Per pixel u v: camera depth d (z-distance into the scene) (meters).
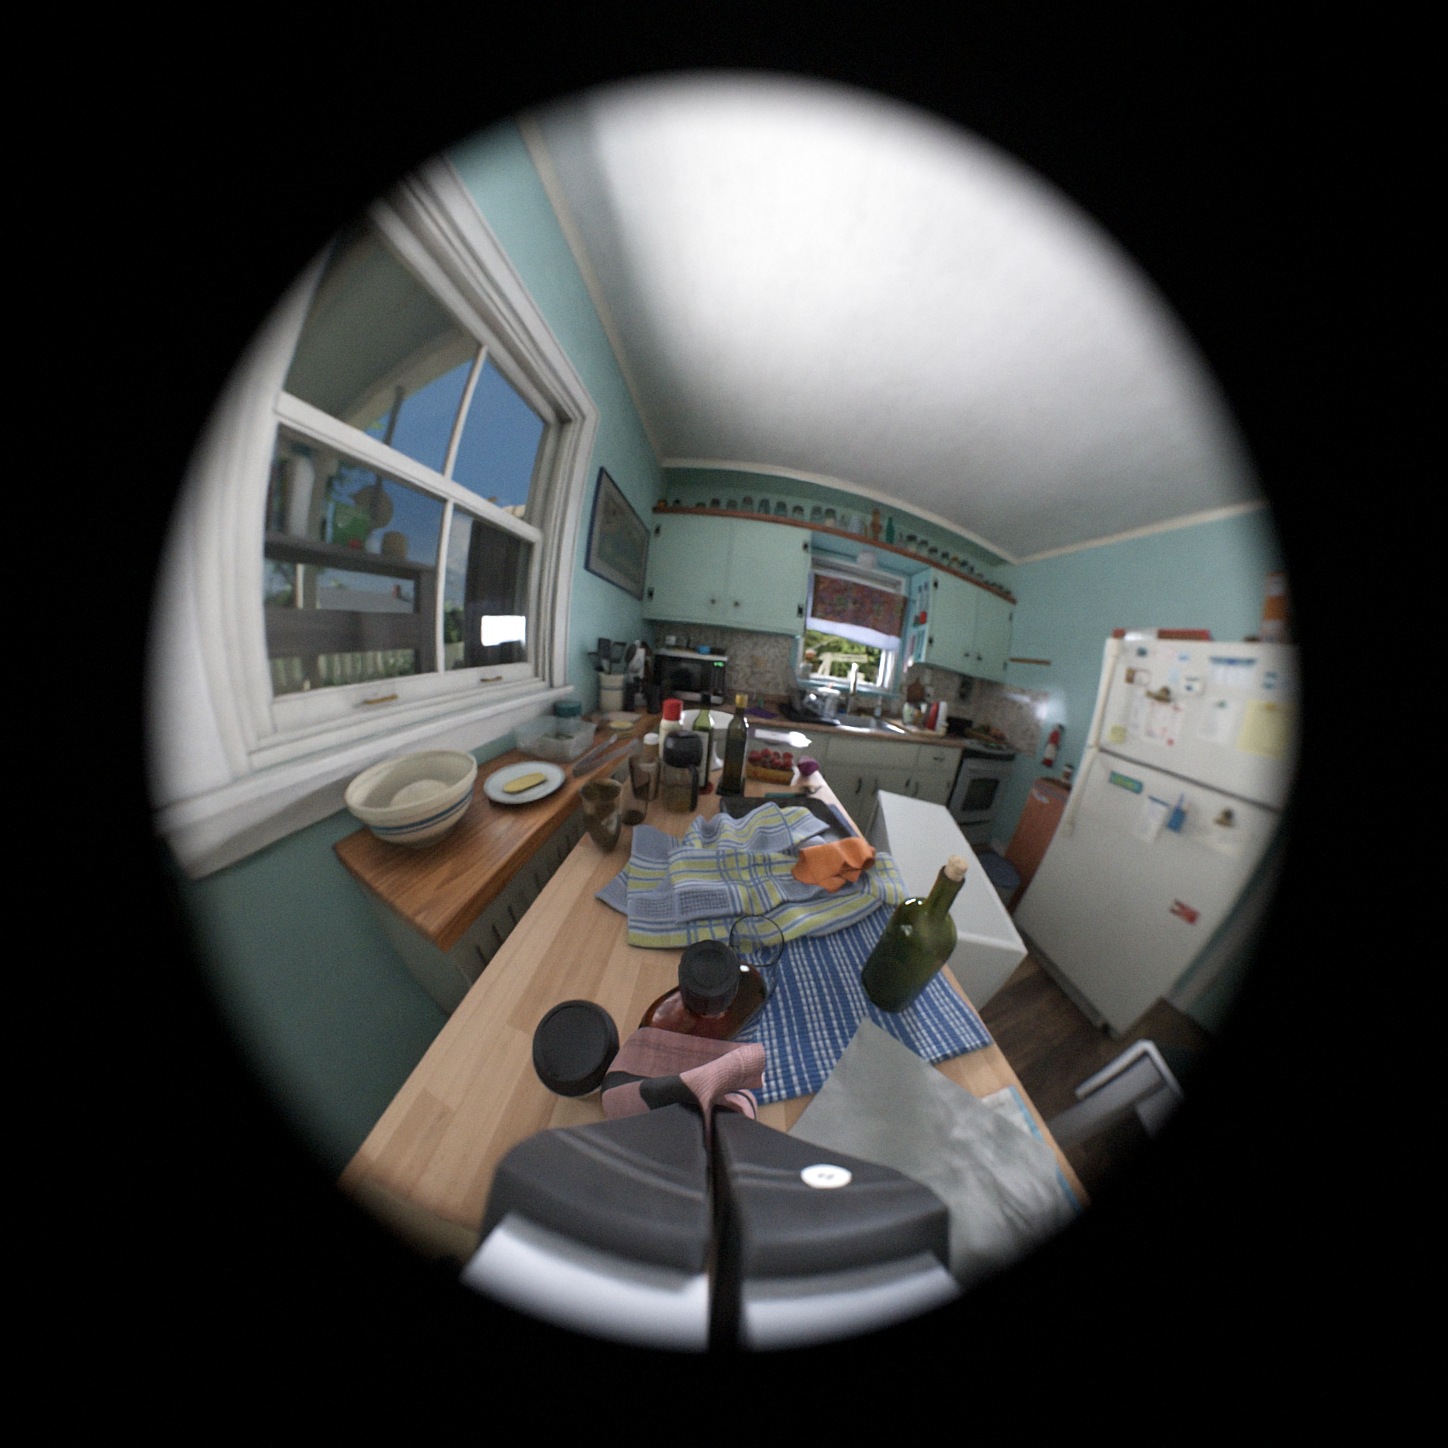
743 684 2.141
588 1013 0.125
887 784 1.622
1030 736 1.431
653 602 1.736
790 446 1.272
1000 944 0.317
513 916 0.332
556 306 0.322
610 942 0.267
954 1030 0.146
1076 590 0.981
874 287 0.328
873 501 1.617
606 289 0.397
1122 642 0.476
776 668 2.108
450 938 0.185
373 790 0.234
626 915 0.312
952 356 0.437
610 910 0.314
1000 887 0.870
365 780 0.223
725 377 0.836
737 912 0.314
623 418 0.915
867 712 2.135
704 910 0.310
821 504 1.831
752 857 0.404
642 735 1.039
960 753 1.577
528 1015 0.154
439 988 0.238
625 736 0.915
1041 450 0.561
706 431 1.228
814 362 0.685
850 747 1.580
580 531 0.871
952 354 0.430
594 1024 0.118
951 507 1.323
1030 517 0.989
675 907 0.308
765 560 1.659
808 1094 0.125
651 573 1.706
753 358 0.718
